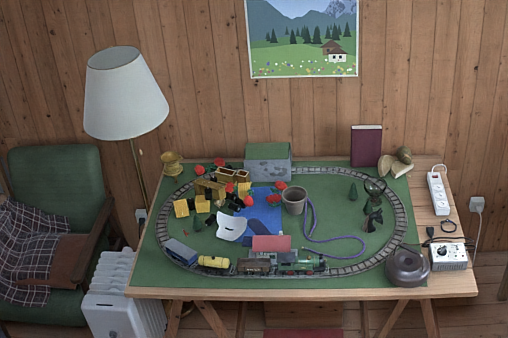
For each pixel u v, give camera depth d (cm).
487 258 318.7
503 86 255.7
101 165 302.8
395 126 274.8
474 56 247.8
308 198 259.3
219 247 241.6
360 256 231.3
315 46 252.2
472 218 307.5
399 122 273.3
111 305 231.8
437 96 262.6
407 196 258.8
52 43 258.9
